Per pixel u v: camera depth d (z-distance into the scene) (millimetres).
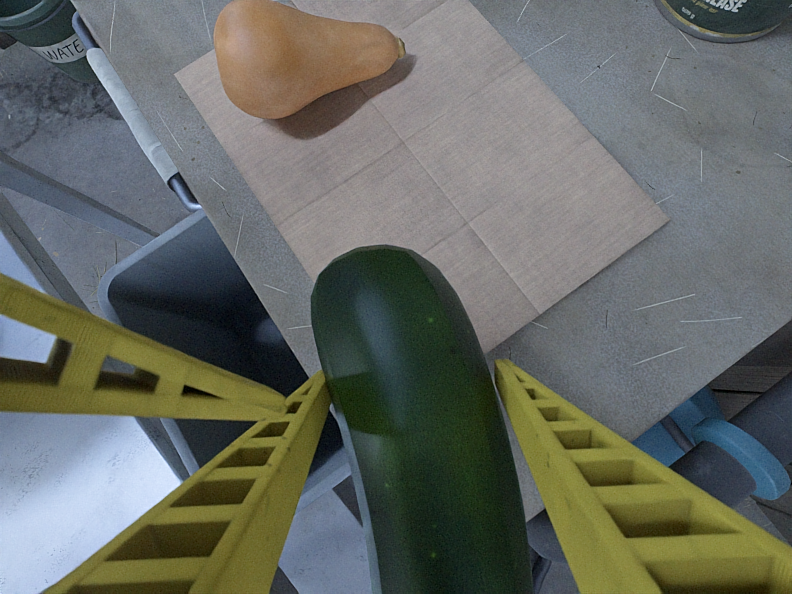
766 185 257
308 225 265
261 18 220
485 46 284
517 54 281
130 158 1291
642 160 265
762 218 253
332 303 102
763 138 263
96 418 354
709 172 261
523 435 87
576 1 291
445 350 97
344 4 297
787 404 243
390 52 261
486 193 262
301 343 254
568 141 266
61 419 356
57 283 409
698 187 259
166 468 342
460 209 261
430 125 274
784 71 272
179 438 301
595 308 248
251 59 222
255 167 276
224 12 223
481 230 258
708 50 278
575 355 243
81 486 343
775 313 242
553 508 70
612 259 249
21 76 1378
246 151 278
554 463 67
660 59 279
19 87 1369
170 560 52
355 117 279
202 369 55
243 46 220
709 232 253
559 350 245
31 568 333
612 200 257
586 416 81
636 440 669
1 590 331
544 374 242
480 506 91
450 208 262
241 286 472
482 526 90
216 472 71
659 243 254
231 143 280
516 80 277
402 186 267
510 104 274
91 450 349
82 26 413
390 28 291
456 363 97
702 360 239
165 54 303
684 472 242
